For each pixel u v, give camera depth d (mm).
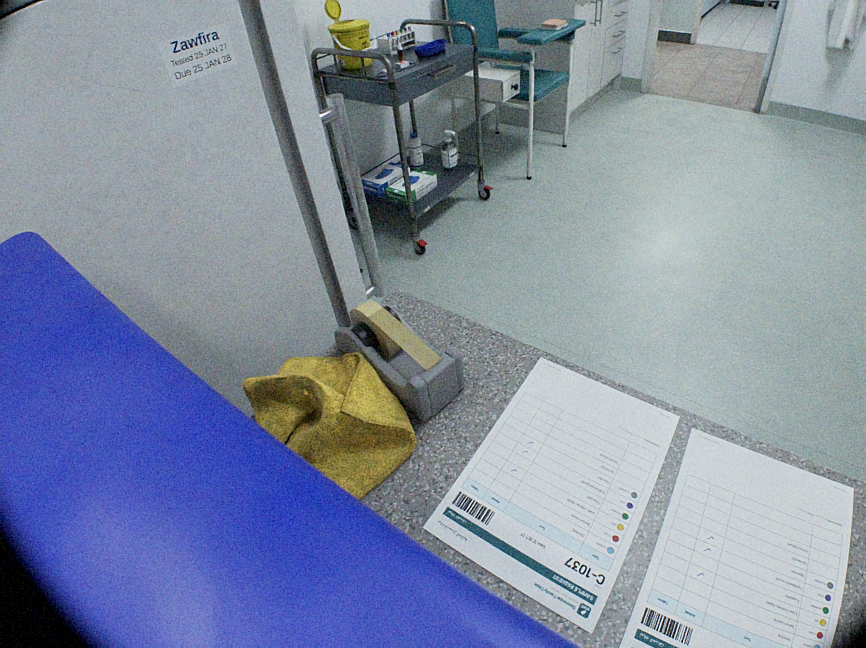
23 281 187
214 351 517
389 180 2241
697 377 1547
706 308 1800
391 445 424
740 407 1440
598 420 435
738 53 4738
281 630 86
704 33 5500
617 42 3469
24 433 124
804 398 1441
